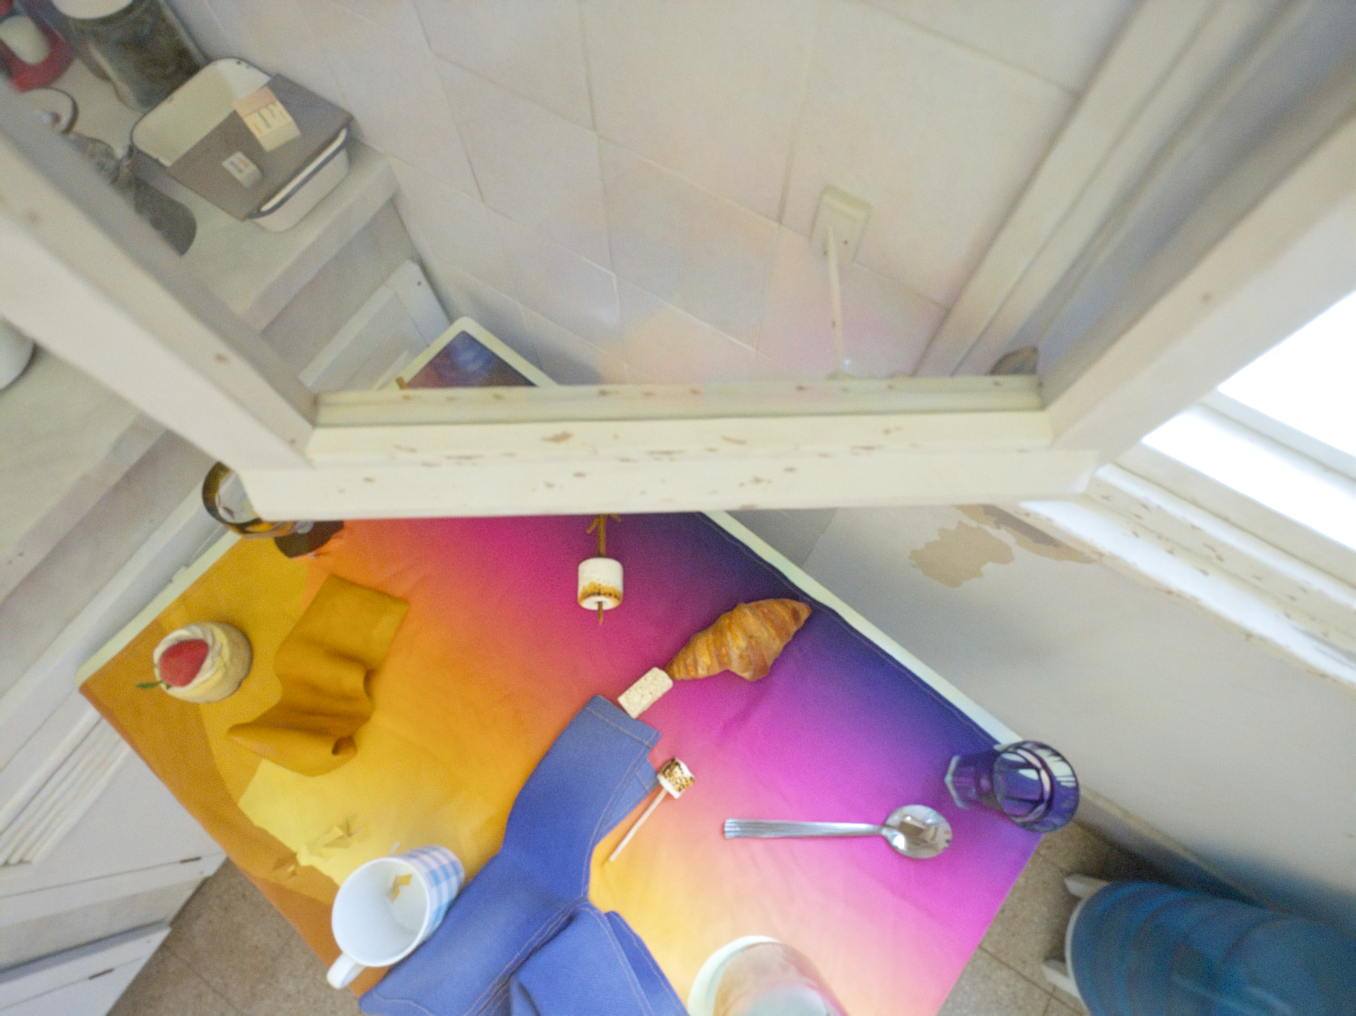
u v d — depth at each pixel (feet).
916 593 2.898
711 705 2.270
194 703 2.278
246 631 2.354
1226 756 2.540
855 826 2.126
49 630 2.285
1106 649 2.375
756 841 2.140
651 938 2.058
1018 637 2.694
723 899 2.090
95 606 2.353
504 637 2.344
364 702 2.247
